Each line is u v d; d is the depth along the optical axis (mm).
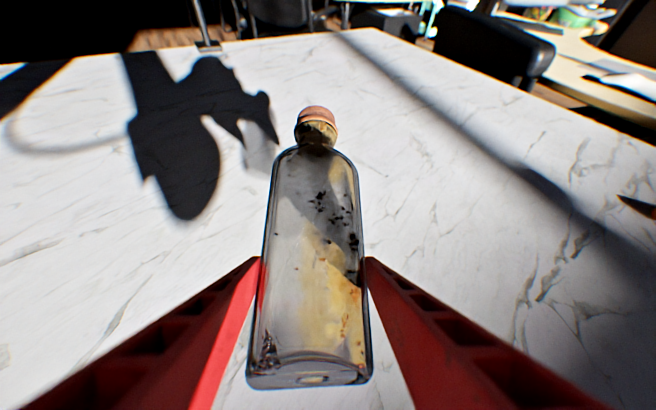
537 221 282
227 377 171
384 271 92
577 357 189
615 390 176
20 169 302
